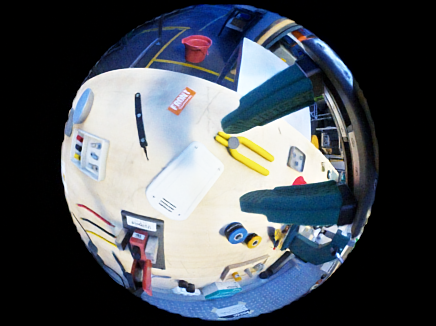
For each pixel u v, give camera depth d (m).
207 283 0.209
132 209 0.140
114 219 0.123
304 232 0.351
